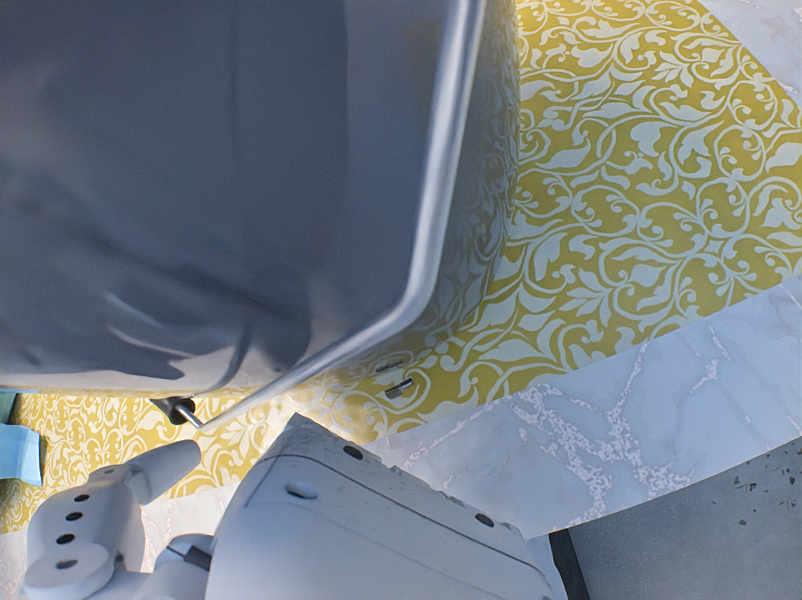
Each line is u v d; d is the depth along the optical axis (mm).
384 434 260
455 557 81
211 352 101
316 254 92
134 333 79
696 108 243
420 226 55
